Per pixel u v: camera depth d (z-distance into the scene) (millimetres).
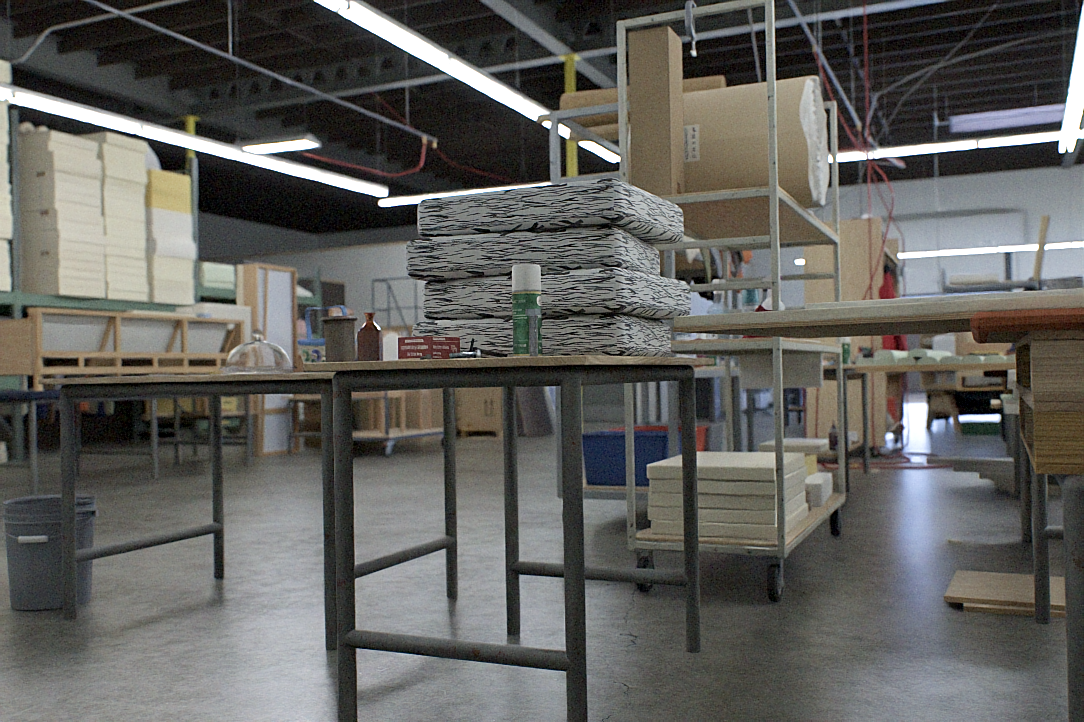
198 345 8944
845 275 8727
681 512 3563
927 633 2943
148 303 11822
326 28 12179
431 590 3668
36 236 10726
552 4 11463
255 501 6444
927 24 12226
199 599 3595
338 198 23140
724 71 13874
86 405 11115
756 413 17808
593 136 5545
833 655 2737
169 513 5944
